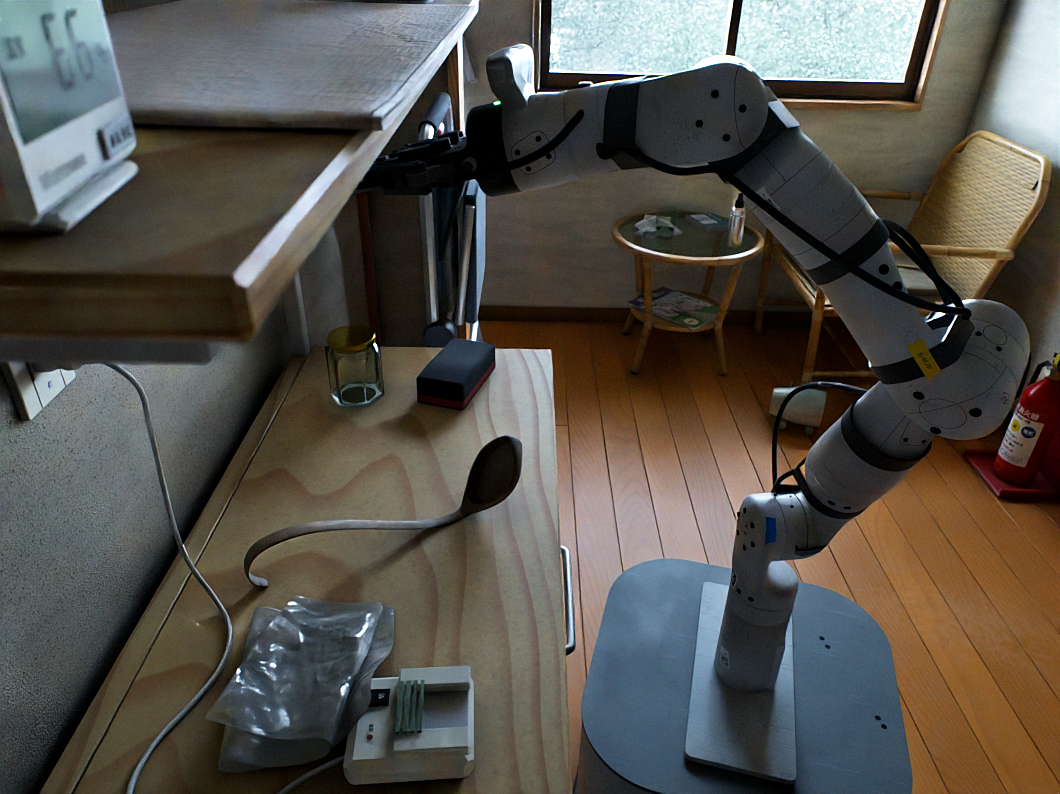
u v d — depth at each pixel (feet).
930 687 5.111
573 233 9.179
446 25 2.102
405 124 5.528
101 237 0.671
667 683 3.882
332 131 1.045
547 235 9.187
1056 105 7.189
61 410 2.127
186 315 0.613
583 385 8.406
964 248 7.144
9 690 1.935
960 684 5.139
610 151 1.970
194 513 2.993
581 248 9.277
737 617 3.624
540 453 3.273
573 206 9.009
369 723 2.027
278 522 2.848
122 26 1.876
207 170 0.862
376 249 6.012
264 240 0.679
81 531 2.233
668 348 9.222
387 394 3.654
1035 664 5.302
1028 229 7.548
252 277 0.628
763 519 3.302
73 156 0.702
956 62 8.259
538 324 9.690
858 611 4.338
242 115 1.024
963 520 6.607
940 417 2.169
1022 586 5.945
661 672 3.939
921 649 5.383
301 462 3.171
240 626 2.422
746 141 1.907
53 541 2.102
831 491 2.812
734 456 7.328
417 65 1.467
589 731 3.636
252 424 3.403
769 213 1.930
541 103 2.027
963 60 8.250
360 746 1.970
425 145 2.160
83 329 0.618
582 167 2.063
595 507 6.614
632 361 8.914
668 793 3.385
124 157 0.838
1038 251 7.396
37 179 0.639
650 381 8.523
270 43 1.696
